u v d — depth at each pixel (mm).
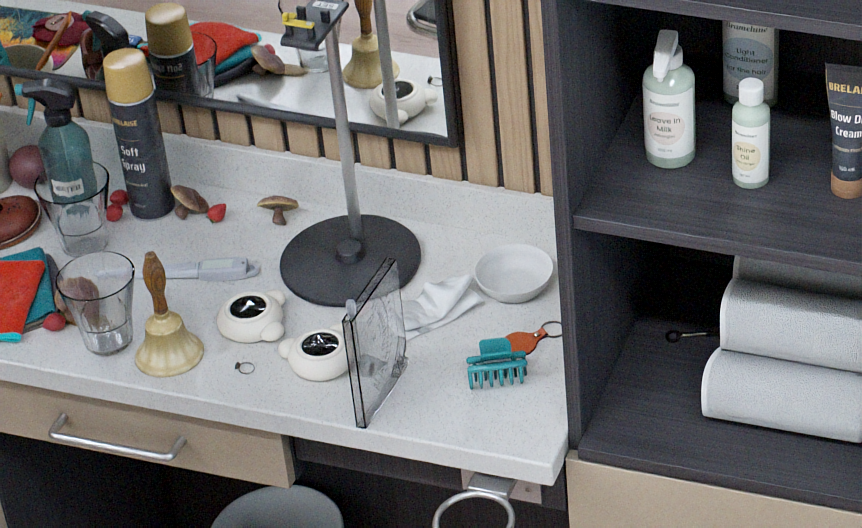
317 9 2628
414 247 2847
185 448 2712
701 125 2548
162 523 3367
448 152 2843
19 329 2703
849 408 2531
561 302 2471
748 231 2389
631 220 2402
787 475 2536
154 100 2825
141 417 2700
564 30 2278
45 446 2982
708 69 2641
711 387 2562
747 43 2522
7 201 2868
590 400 2597
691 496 2568
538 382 2659
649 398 2639
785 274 2617
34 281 2758
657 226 2394
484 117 2795
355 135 2874
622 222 2399
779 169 2481
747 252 2376
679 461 2553
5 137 3012
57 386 2681
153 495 3322
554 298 2786
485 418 2608
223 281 2806
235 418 2633
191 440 2701
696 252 2843
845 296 2604
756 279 2624
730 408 2563
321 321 2746
